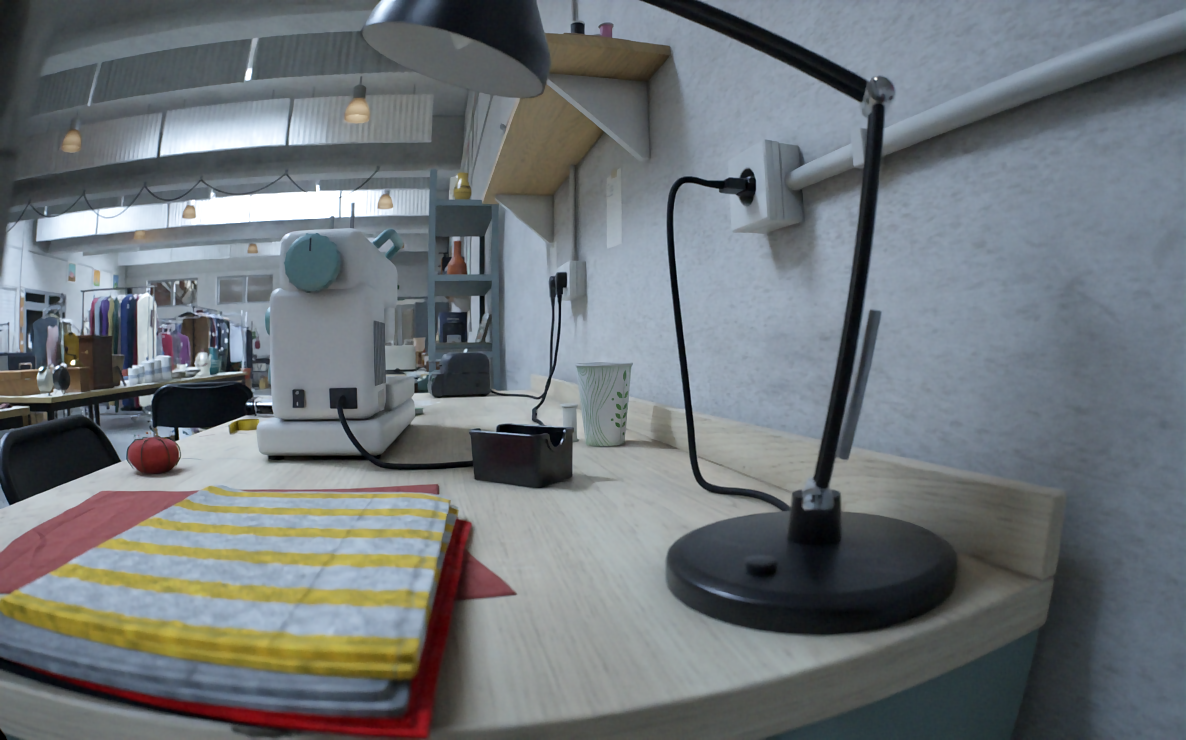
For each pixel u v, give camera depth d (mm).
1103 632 257
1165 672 205
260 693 171
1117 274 265
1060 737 267
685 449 777
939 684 256
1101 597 264
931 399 427
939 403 418
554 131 1257
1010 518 299
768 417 669
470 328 5865
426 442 879
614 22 1183
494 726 192
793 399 620
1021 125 322
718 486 548
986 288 370
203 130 6261
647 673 233
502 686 221
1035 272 326
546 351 1973
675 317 578
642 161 1047
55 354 5829
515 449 596
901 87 431
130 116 6195
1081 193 284
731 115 722
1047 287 318
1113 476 267
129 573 229
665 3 357
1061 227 302
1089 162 274
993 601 261
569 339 1639
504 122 3163
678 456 749
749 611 271
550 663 243
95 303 5788
